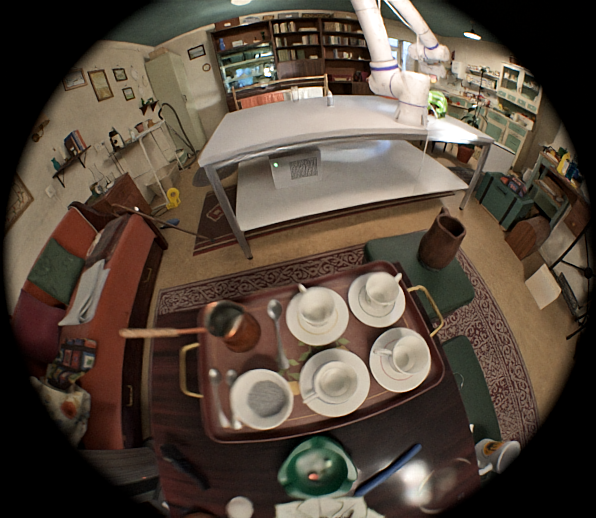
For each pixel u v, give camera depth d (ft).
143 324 3.097
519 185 2.895
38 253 1.694
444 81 8.617
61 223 2.222
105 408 1.351
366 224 4.339
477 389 1.032
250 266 3.951
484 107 5.877
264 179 4.655
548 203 3.186
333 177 4.368
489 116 5.990
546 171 2.591
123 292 2.665
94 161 3.459
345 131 2.342
